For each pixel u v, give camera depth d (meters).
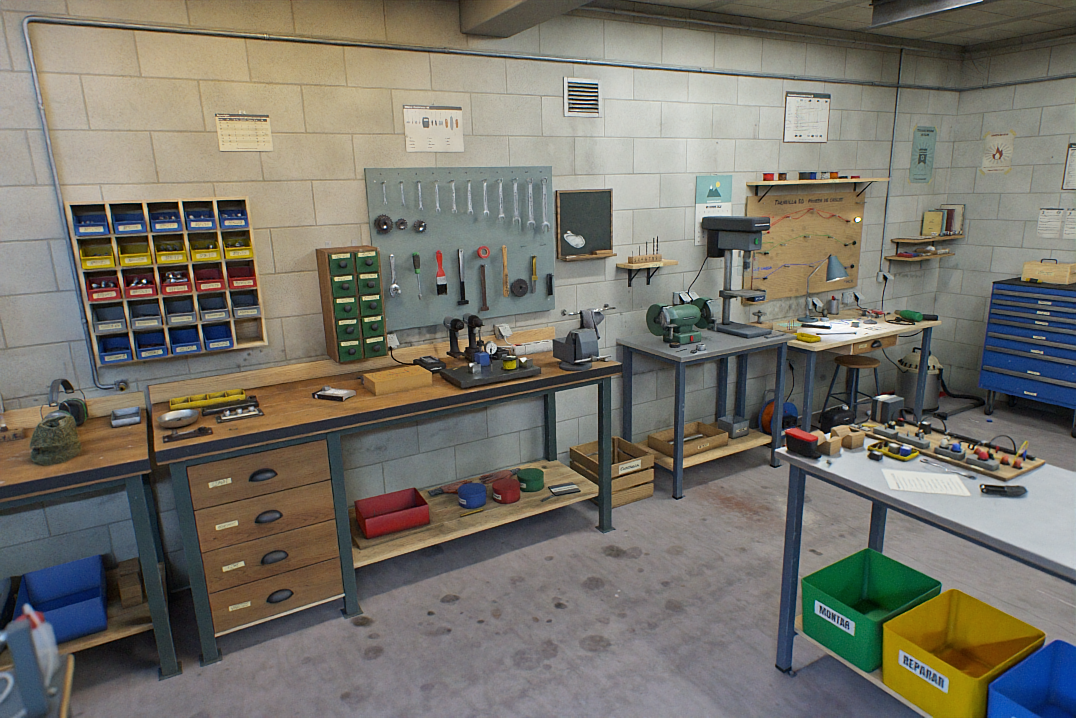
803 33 4.295
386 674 2.514
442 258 3.326
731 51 4.059
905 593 2.438
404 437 3.492
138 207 2.701
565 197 3.668
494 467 3.808
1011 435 4.637
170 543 3.022
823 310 4.899
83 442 2.483
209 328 2.915
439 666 2.549
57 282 2.620
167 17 2.626
